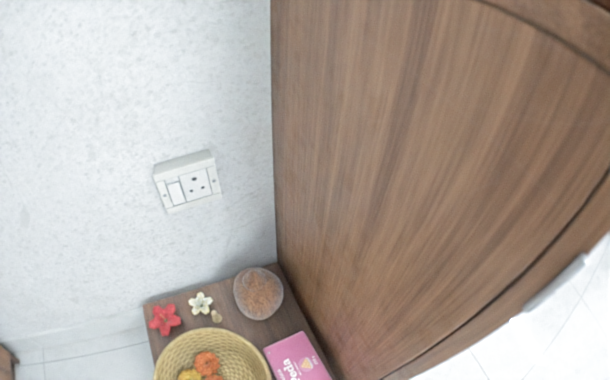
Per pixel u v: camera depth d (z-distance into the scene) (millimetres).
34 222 359
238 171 500
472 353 648
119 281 550
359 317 341
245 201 557
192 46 326
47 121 285
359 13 185
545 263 106
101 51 272
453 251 169
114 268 518
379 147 217
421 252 201
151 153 401
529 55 88
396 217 221
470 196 146
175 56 324
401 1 145
